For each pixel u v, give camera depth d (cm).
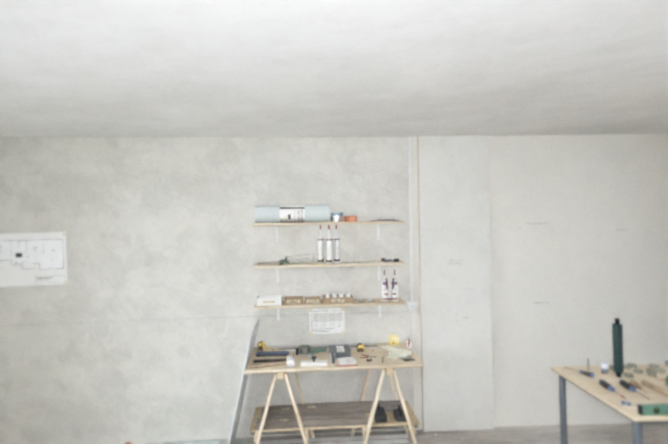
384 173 375.7
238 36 167.6
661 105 289.6
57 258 359.5
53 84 224.4
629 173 388.8
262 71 206.7
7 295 357.4
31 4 143.5
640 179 389.4
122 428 363.0
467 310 375.5
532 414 384.0
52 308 359.4
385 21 156.8
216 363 367.4
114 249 362.2
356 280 374.4
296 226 371.2
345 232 373.8
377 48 181.1
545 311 384.6
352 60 194.2
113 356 362.4
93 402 361.6
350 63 197.8
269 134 357.8
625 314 388.9
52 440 359.8
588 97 264.7
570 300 385.9
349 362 322.3
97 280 361.5
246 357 310.7
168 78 215.6
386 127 337.6
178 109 274.9
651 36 177.2
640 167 389.4
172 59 190.6
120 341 362.7
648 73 223.2
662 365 283.8
